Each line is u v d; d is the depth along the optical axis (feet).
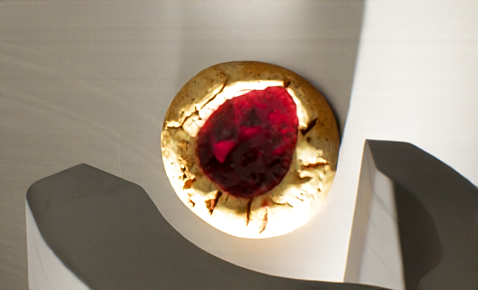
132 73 1.187
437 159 0.875
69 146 1.221
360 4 1.083
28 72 1.240
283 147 1.075
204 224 1.158
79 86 1.214
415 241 0.800
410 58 1.065
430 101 1.058
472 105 1.041
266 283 0.691
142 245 0.731
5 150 1.255
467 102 1.043
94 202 0.802
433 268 0.751
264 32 1.125
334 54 1.096
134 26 1.184
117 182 0.833
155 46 1.175
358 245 0.921
